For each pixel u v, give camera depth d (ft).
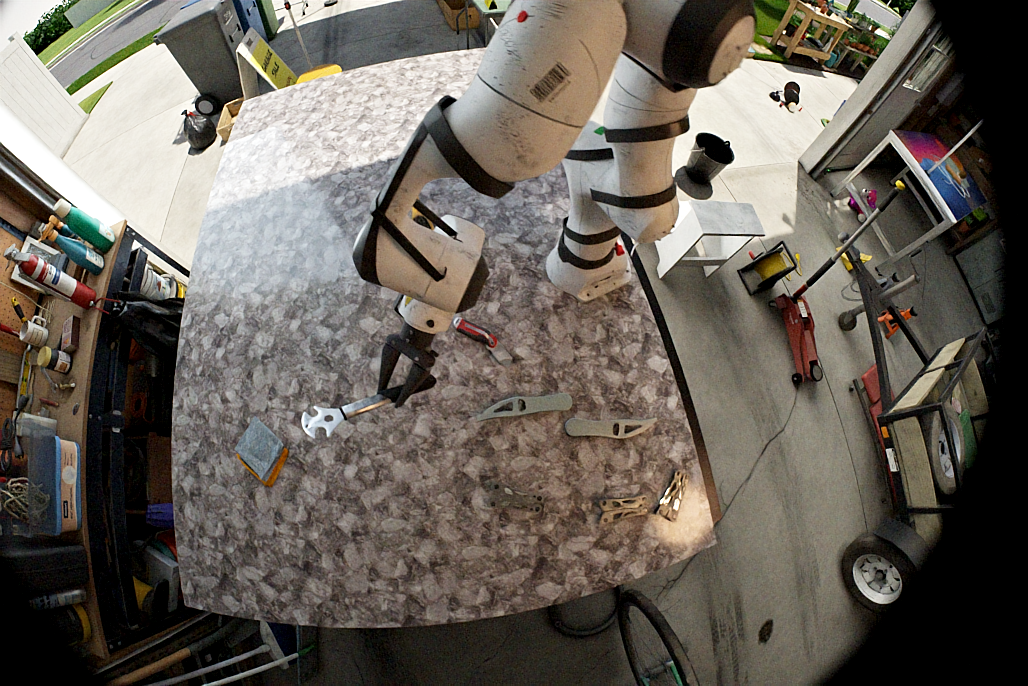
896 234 5.862
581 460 2.106
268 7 10.336
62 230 2.734
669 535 1.799
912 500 2.100
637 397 2.265
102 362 2.568
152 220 7.117
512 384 2.373
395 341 1.853
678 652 1.707
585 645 3.203
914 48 2.760
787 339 4.983
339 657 3.205
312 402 2.363
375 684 3.003
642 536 1.823
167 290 4.134
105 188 8.110
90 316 2.605
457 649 3.307
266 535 1.909
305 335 2.602
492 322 2.586
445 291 1.388
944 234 5.756
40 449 1.662
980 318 4.197
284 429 2.272
